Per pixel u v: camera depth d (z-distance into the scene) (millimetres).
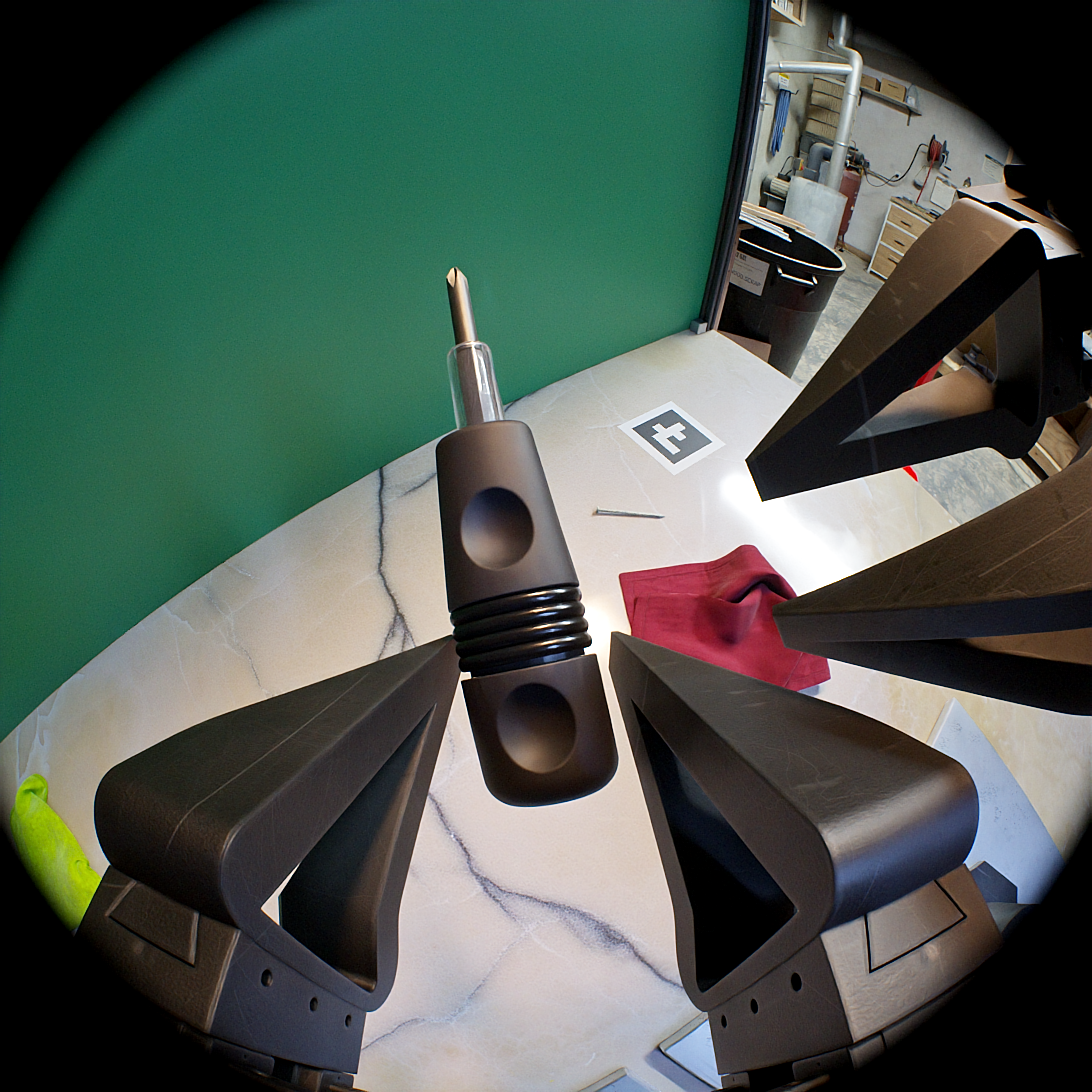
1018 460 1770
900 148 2249
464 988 210
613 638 97
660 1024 189
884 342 56
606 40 230
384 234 293
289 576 393
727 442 497
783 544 420
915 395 69
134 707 305
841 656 56
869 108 2160
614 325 539
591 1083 158
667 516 436
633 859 270
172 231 182
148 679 323
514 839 279
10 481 177
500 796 79
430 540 418
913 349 54
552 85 255
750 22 237
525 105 262
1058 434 1469
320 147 208
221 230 208
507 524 93
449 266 352
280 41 122
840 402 64
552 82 252
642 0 196
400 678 70
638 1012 198
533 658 83
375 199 266
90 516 257
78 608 285
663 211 438
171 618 361
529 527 90
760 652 350
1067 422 1520
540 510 92
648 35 236
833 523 436
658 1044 178
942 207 2329
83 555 268
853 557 412
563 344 511
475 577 87
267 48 121
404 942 228
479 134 267
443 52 191
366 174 246
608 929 239
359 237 283
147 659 334
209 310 243
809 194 2444
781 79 1855
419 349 398
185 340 244
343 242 278
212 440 314
